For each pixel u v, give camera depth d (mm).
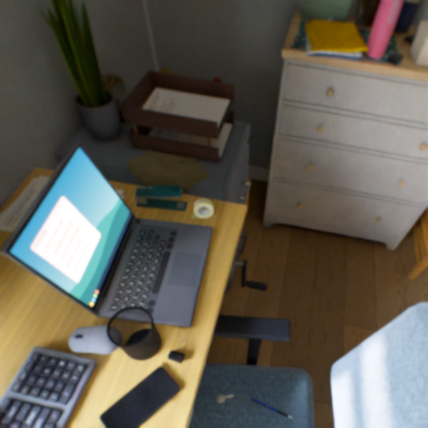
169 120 913
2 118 800
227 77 1560
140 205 827
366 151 1324
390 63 1054
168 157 1002
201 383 863
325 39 1038
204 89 1041
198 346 640
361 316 1571
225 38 1418
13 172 863
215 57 1492
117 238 721
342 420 684
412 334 485
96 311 648
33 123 897
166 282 702
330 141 1313
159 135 1052
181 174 972
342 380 709
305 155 1390
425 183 1405
